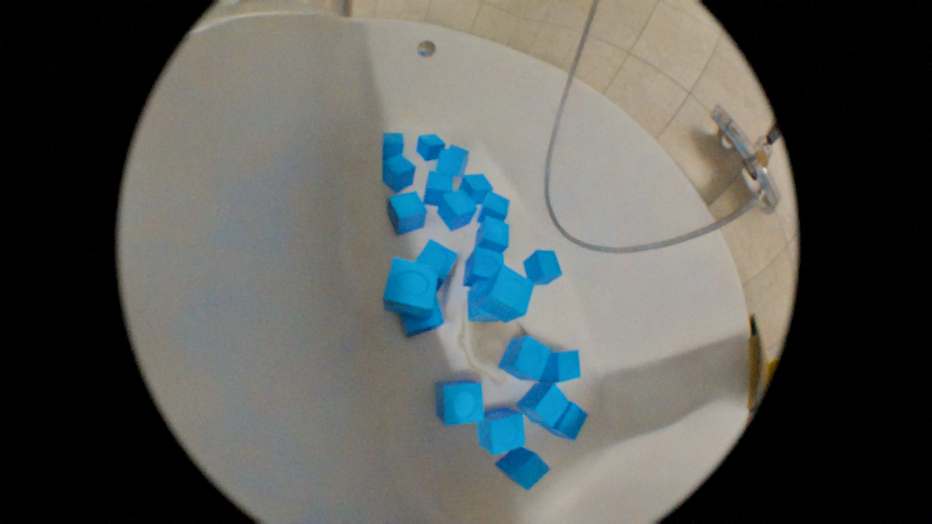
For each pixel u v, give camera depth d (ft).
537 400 0.896
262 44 0.181
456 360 1.094
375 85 1.794
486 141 2.349
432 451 0.735
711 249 0.557
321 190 0.989
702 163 0.602
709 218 0.560
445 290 1.323
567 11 0.994
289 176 0.585
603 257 1.342
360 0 0.961
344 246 1.191
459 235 1.603
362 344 0.950
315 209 0.871
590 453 0.797
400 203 1.339
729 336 0.330
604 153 1.215
